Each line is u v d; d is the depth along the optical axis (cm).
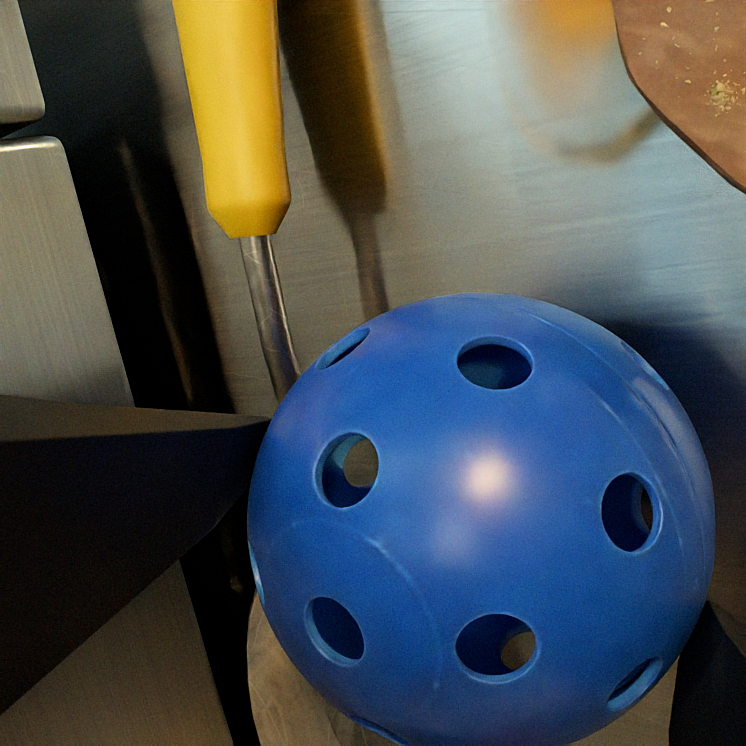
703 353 14.4
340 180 17.9
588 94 14.2
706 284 14.0
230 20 15.8
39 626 10.0
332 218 18.4
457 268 16.8
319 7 17.0
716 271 13.8
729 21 10.1
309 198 18.6
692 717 11.0
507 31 14.8
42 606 9.9
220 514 13.1
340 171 17.9
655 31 10.7
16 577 9.2
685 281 14.2
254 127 16.3
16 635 9.7
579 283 15.4
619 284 14.9
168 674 22.1
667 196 13.9
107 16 20.8
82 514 9.8
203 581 25.4
